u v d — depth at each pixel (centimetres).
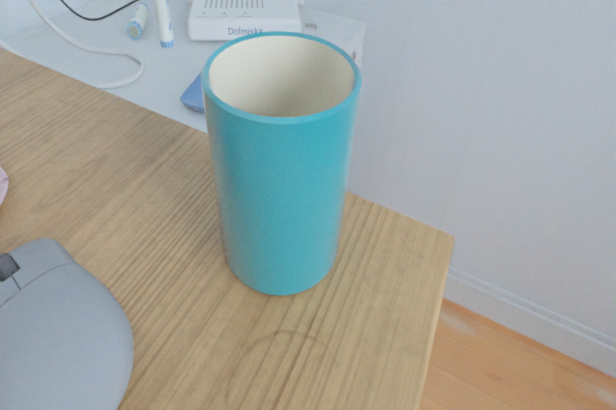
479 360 106.3
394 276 24.5
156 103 52.8
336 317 22.4
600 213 88.4
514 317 110.3
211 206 28.0
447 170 101.1
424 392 100.1
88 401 16.3
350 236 26.6
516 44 81.0
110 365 17.1
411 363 20.8
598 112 79.7
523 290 106.8
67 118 34.6
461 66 88.0
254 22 64.2
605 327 100.5
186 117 50.8
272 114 25.1
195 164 31.0
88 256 24.7
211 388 19.6
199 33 64.1
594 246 92.4
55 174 29.7
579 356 106.3
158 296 22.9
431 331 22.1
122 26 68.8
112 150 31.8
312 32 70.0
